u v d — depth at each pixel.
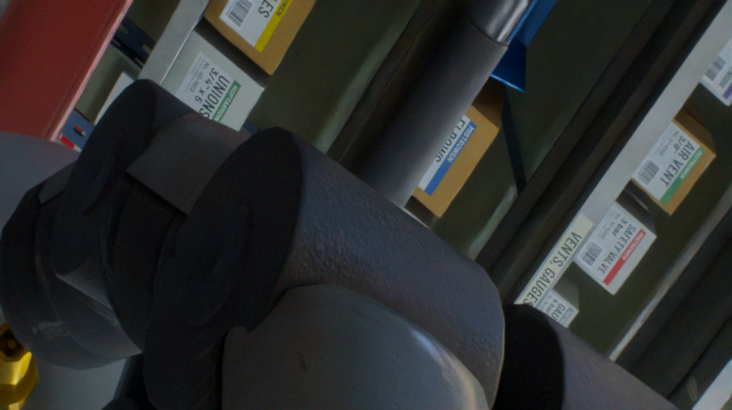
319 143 2.363
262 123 2.365
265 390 0.106
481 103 1.959
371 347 0.108
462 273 0.124
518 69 2.005
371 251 0.116
